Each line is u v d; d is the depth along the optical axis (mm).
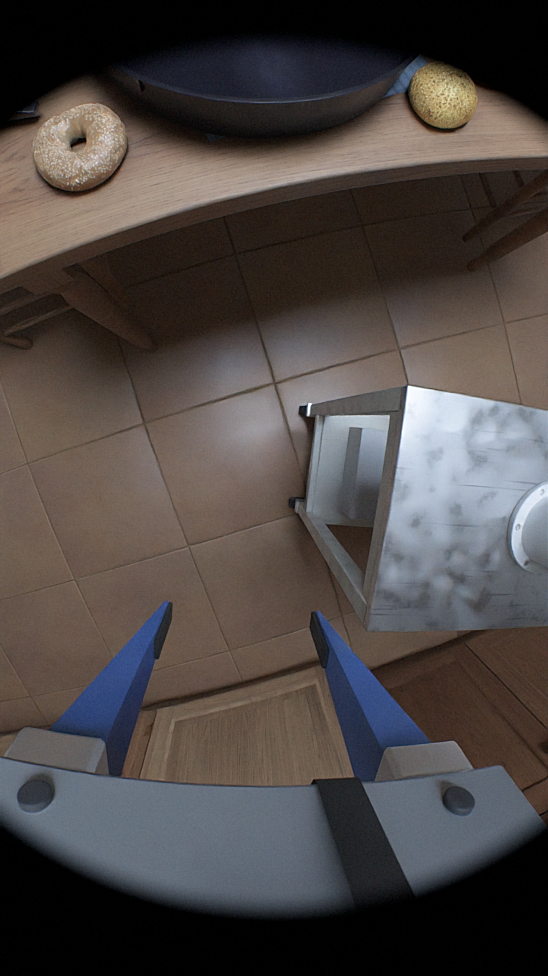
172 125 279
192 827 50
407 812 56
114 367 1021
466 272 1061
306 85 279
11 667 1141
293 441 1101
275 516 1132
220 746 892
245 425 1081
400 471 411
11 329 840
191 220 315
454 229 1035
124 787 56
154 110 264
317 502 909
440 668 1087
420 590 438
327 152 295
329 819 52
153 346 976
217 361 1045
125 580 1124
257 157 291
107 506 1083
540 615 465
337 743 809
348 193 993
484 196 1023
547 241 1064
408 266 1044
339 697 124
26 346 962
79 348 1002
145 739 971
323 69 276
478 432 412
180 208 294
